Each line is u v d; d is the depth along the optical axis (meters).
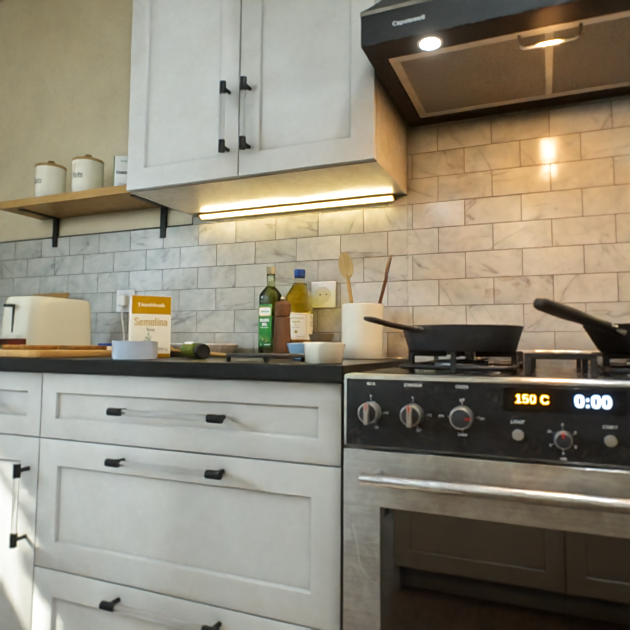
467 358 1.206
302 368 1.076
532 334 1.499
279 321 1.569
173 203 1.794
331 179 1.522
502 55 1.266
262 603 1.097
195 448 1.186
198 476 1.177
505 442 0.918
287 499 1.100
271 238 1.839
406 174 1.662
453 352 1.019
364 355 1.503
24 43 2.401
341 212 1.747
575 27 1.153
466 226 1.591
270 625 1.087
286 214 1.824
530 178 1.532
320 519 1.063
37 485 1.358
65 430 1.334
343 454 1.069
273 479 1.108
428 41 1.197
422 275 1.630
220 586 1.137
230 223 1.907
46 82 2.329
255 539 1.121
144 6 1.682
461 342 1.014
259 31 1.512
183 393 1.208
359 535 0.998
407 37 1.189
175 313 1.969
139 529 1.235
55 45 2.325
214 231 1.930
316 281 1.763
